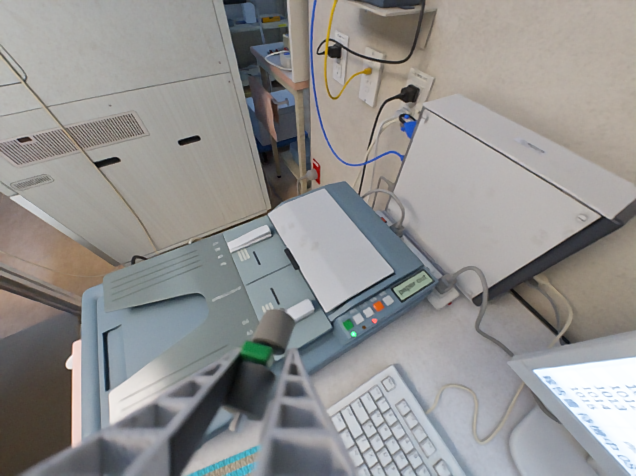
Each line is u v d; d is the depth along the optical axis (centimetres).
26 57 58.8
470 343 42.4
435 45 43.1
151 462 5.7
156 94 78.3
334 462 6.2
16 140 68.9
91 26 60.7
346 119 77.1
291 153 158.3
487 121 34.9
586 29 27.2
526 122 36.1
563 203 27.3
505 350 41.3
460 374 39.4
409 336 42.8
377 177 75.5
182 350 30.5
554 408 28.0
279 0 240.5
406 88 48.7
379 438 32.3
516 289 49.2
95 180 87.7
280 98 165.0
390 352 41.2
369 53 55.7
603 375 22.0
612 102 27.8
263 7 243.6
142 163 91.9
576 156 30.2
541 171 28.1
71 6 56.7
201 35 73.2
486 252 39.1
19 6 52.8
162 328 34.5
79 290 120.9
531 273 33.7
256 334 13.0
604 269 35.0
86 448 6.0
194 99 85.0
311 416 8.1
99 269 128.3
